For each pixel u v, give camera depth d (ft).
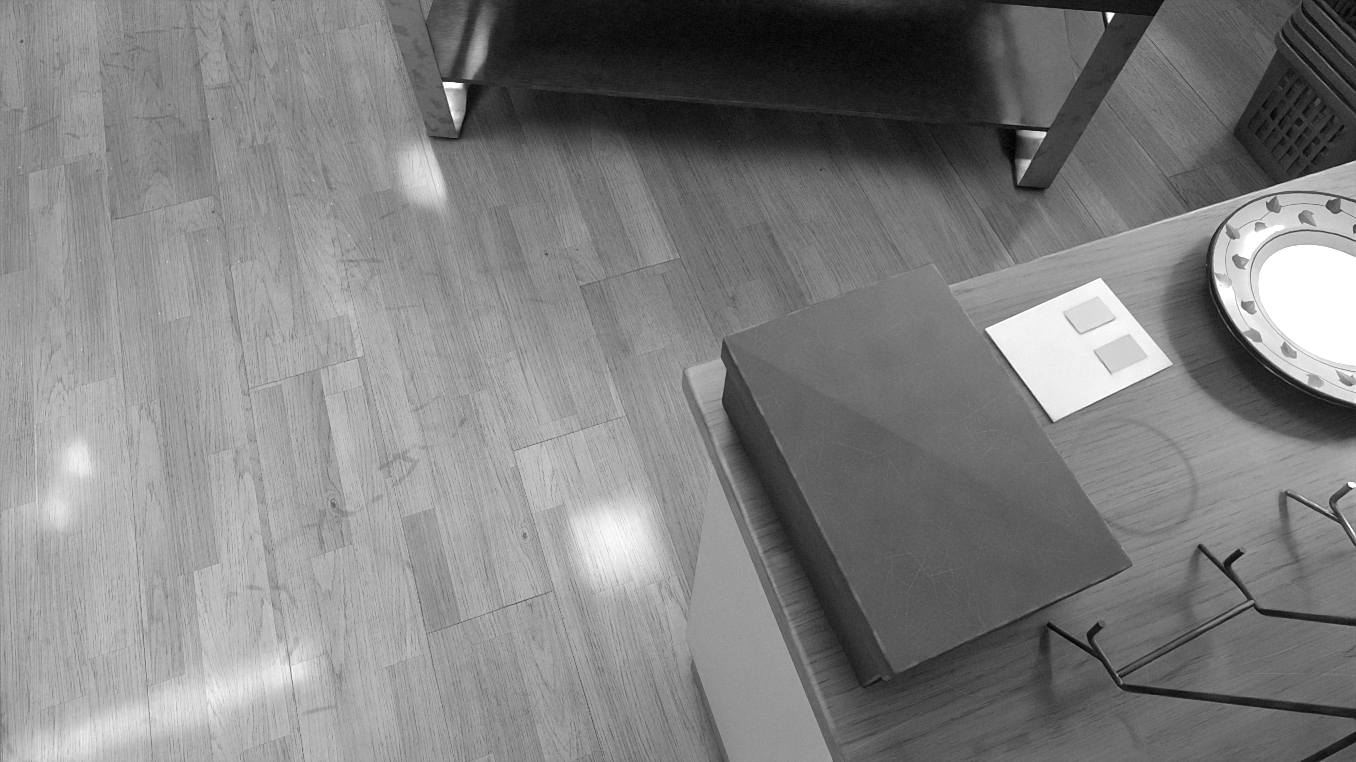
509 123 5.650
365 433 4.616
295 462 4.533
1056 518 1.449
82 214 5.245
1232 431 1.817
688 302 5.038
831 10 5.430
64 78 5.757
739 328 4.963
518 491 4.483
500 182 5.422
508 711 3.989
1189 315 1.948
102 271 5.058
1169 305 1.960
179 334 4.873
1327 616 1.420
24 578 4.226
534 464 4.553
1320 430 1.822
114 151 5.477
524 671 4.071
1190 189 5.505
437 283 5.065
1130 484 1.757
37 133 5.533
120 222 5.223
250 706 3.977
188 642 4.102
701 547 2.632
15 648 4.074
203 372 4.766
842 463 1.487
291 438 4.595
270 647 4.099
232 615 4.164
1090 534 1.437
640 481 4.521
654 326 4.959
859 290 1.652
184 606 4.179
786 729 2.165
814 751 1.916
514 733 3.946
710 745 3.938
